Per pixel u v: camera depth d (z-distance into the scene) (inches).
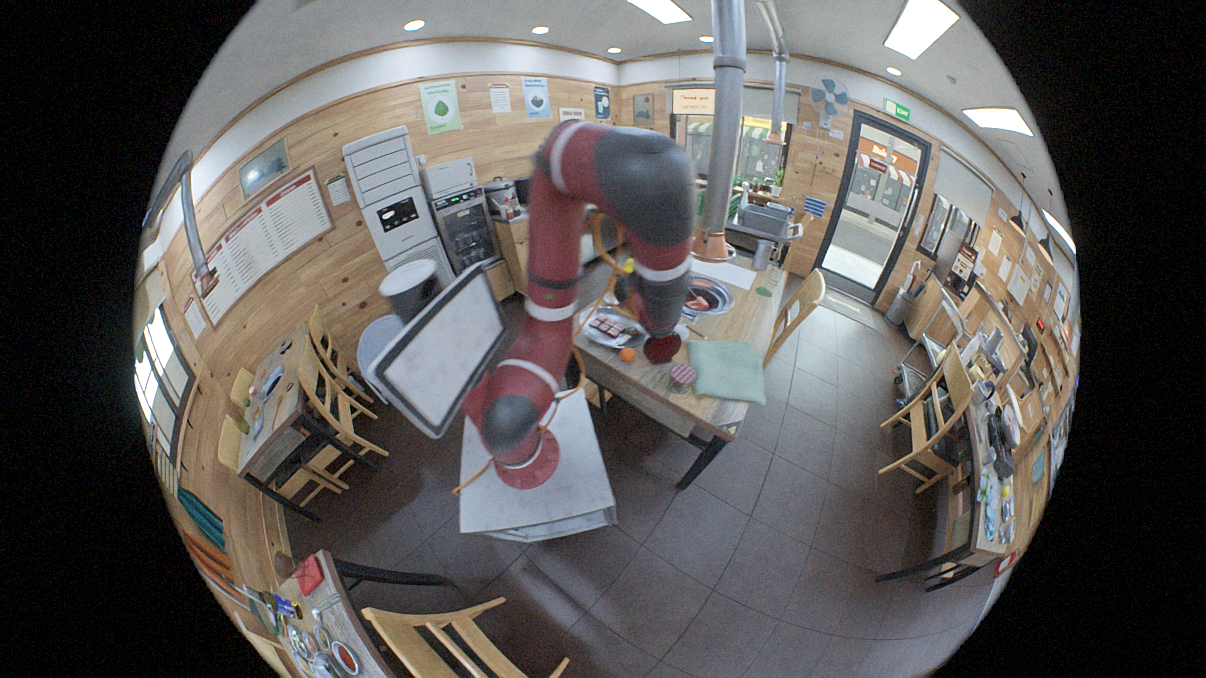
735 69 19.05
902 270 64.44
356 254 54.96
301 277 41.19
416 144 55.65
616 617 25.08
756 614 21.42
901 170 46.53
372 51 25.49
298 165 27.94
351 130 36.87
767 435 48.44
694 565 30.98
